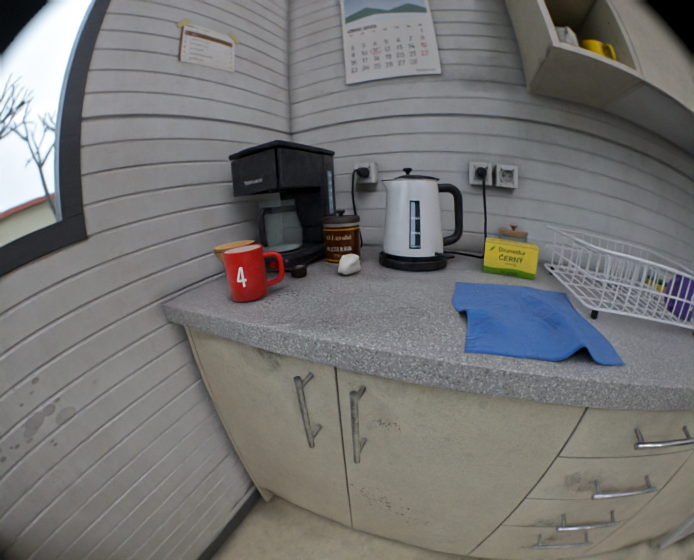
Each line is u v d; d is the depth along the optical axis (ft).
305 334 1.158
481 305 1.330
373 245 2.977
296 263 2.109
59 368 0.953
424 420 1.239
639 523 0.768
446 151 2.224
